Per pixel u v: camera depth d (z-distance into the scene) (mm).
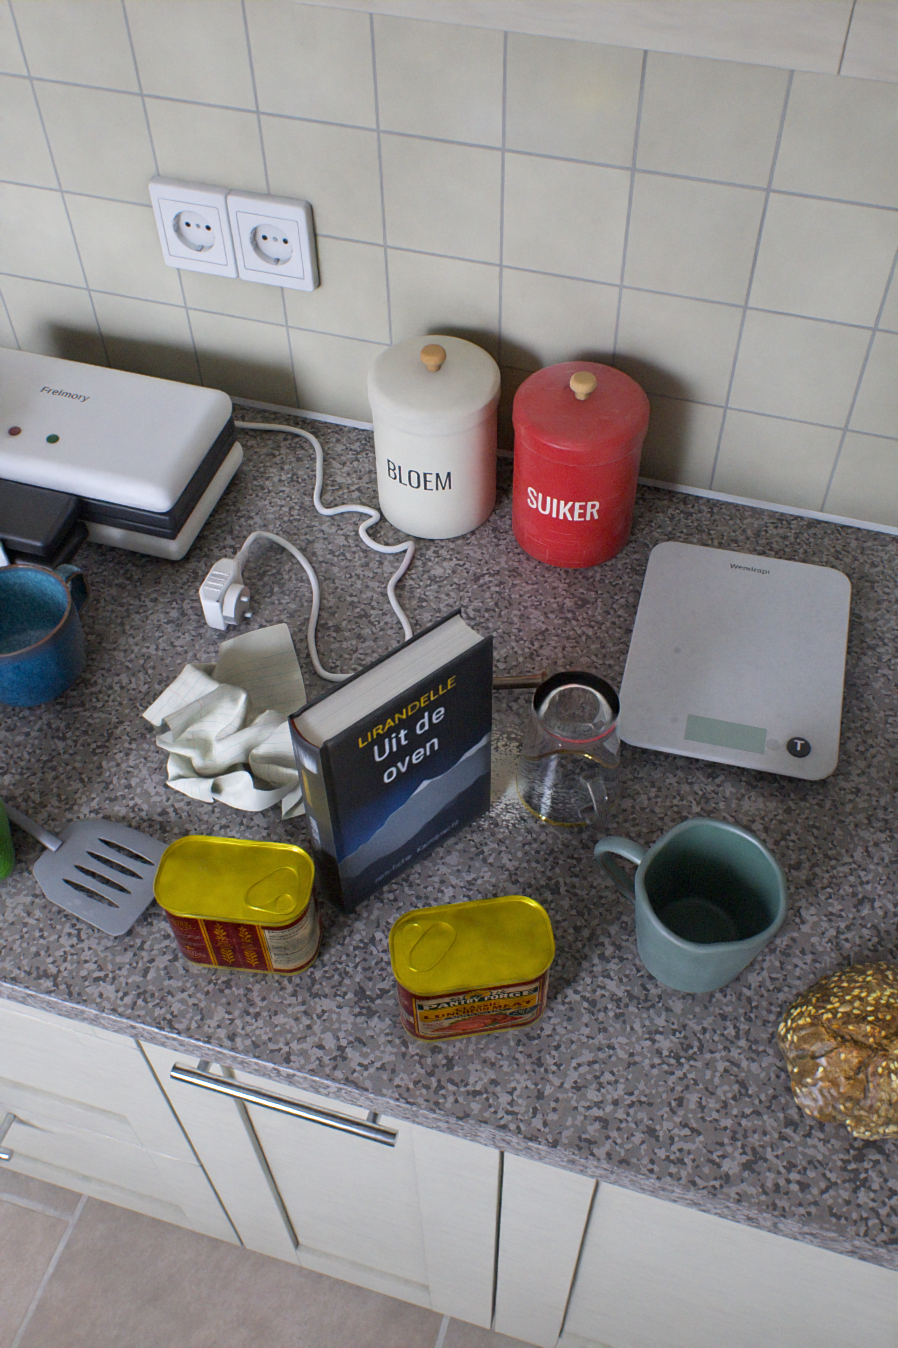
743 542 1122
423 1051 836
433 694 788
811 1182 782
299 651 1048
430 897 906
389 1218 1219
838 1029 801
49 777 973
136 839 927
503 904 812
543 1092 818
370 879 888
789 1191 779
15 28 1007
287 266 1090
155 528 1075
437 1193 1080
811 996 831
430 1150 997
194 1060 1000
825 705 987
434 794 873
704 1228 969
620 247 995
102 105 1037
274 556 1116
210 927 823
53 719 1007
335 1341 1553
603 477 1022
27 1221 1643
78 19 984
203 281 1146
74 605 989
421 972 784
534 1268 1170
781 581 1068
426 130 969
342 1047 838
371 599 1084
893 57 526
